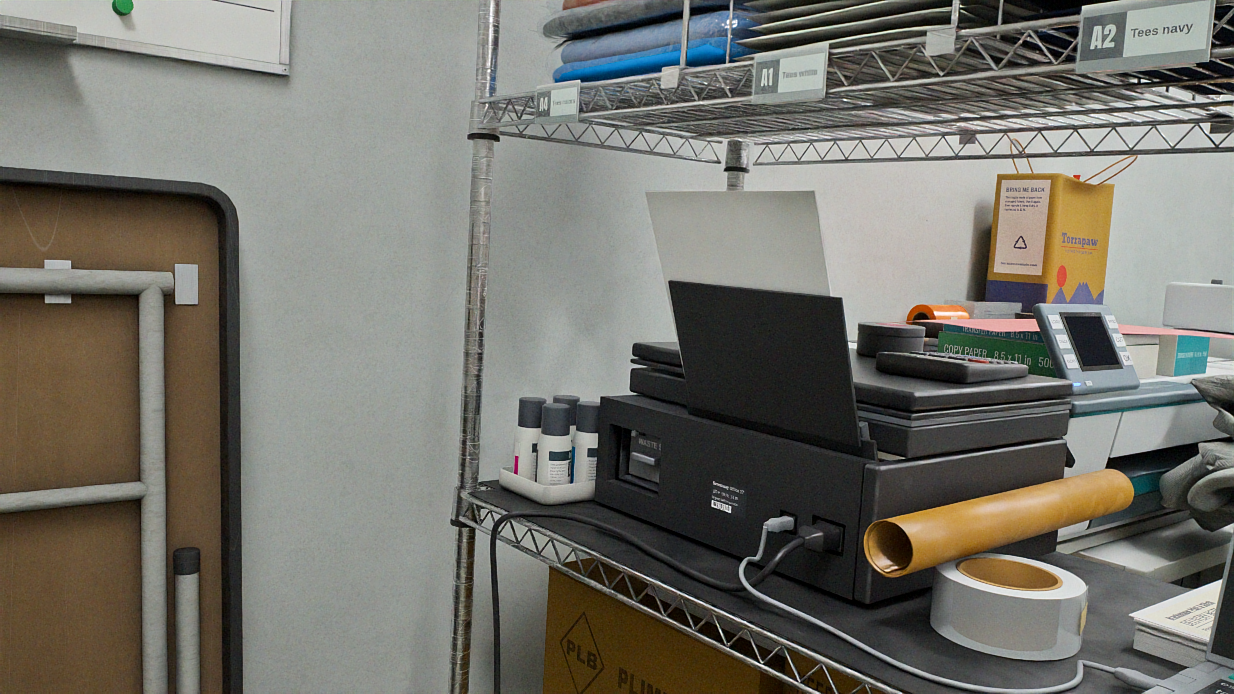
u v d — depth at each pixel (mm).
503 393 1426
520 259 1419
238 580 1130
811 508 920
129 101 1087
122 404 1080
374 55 1253
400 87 1279
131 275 1061
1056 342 1334
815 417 919
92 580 1064
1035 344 1519
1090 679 760
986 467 967
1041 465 1032
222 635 1146
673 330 1613
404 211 1301
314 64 1208
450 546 1399
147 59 1094
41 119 1038
